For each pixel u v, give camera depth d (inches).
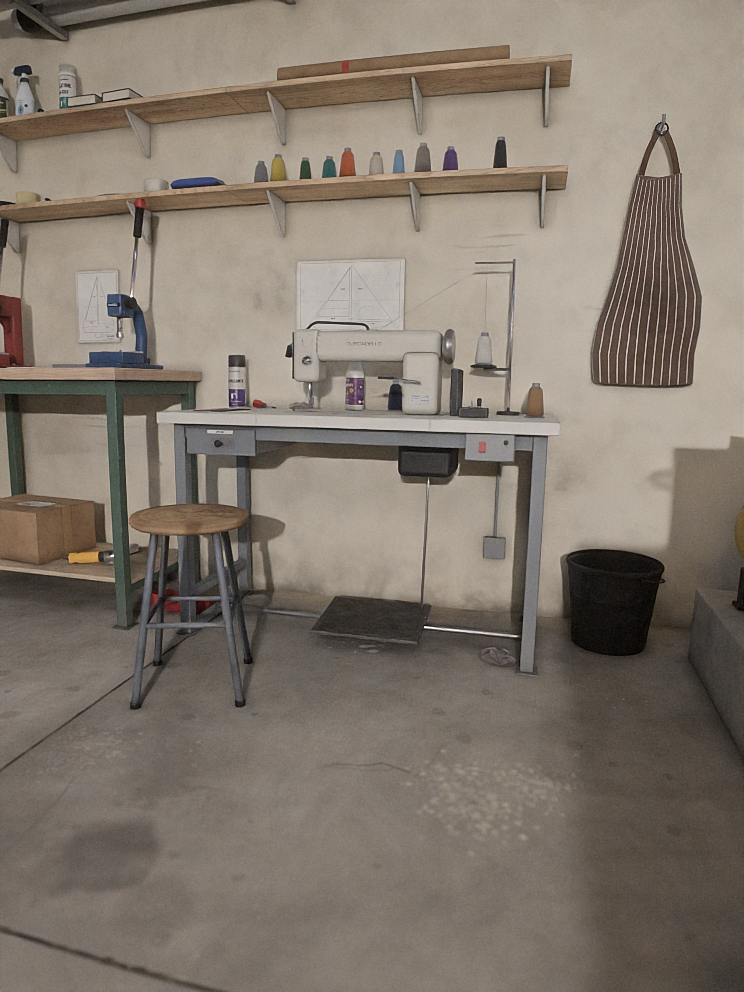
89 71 100.30
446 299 92.74
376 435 76.88
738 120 80.17
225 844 46.94
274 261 97.93
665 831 48.74
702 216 83.06
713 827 49.08
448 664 79.27
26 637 84.48
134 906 40.72
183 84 96.96
